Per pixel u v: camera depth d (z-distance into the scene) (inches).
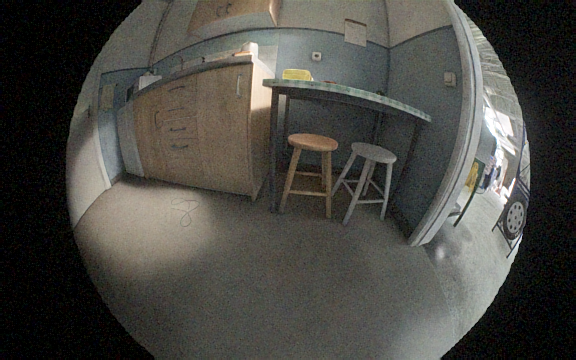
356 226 32.75
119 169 31.67
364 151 28.33
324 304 16.25
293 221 33.25
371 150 30.41
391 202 33.00
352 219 35.01
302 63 39.63
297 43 35.98
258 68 25.88
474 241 19.03
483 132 12.63
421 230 23.37
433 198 21.88
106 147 20.97
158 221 24.21
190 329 7.56
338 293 17.97
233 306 14.16
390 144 41.57
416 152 28.86
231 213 32.94
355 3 23.86
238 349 7.53
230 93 25.69
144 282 9.92
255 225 30.74
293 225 32.10
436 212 20.45
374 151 30.02
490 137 12.18
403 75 29.82
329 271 22.04
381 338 8.66
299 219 34.03
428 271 18.00
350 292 17.95
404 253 24.13
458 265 15.27
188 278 15.80
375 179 50.26
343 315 14.18
